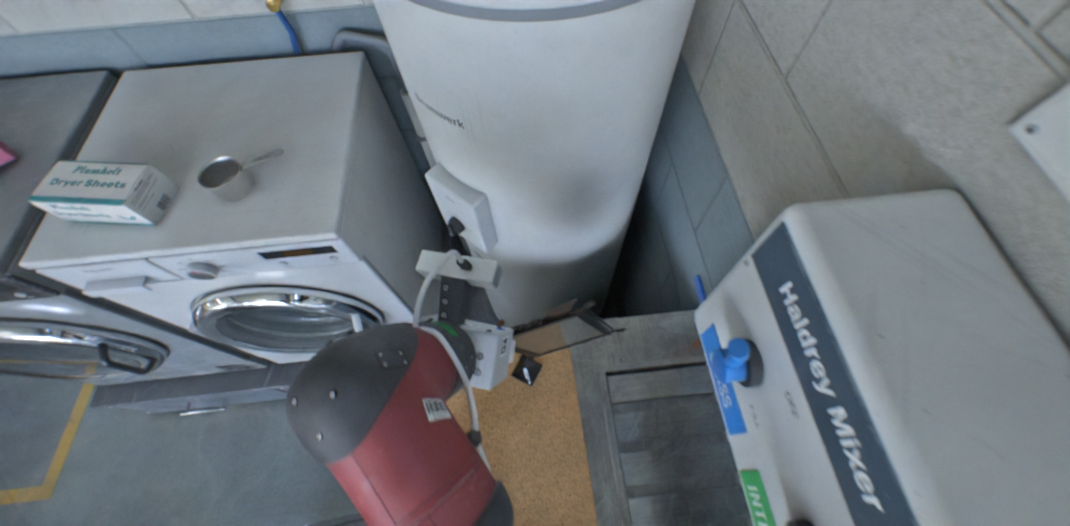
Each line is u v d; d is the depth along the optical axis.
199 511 1.546
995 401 0.262
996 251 0.311
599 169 0.762
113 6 0.932
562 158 0.703
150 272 0.850
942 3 0.344
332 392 0.268
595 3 0.475
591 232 0.967
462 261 0.422
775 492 0.399
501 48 0.518
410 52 0.598
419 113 0.762
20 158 0.905
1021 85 0.296
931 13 0.353
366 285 1.019
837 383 0.295
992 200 0.322
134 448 1.652
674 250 1.054
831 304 0.299
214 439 1.662
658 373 0.826
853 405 0.282
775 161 0.593
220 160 0.831
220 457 1.631
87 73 1.032
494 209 0.867
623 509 0.718
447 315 0.444
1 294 0.845
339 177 0.863
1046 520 0.232
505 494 0.301
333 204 0.831
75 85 1.012
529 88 0.569
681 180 0.958
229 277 0.911
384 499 0.264
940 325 0.285
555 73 0.550
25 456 1.646
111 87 1.041
